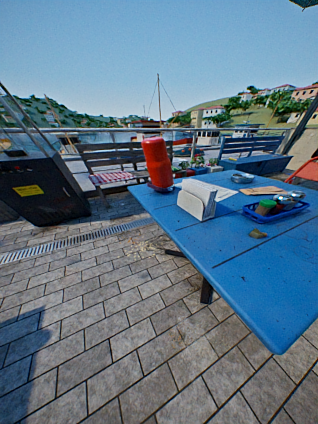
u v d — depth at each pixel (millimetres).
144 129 1681
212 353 583
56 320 687
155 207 455
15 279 876
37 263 980
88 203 1671
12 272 919
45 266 959
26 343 613
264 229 353
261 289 221
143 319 689
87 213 1465
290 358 570
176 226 365
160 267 948
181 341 617
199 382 517
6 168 925
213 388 505
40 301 763
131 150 1643
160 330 651
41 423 446
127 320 686
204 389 503
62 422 448
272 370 542
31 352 589
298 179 1232
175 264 968
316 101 2393
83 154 1458
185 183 387
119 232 1271
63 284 847
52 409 468
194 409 467
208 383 515
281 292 217
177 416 456
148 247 1108
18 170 972
